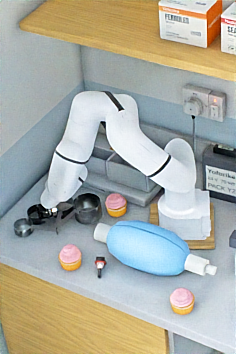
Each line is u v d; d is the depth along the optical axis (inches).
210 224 89.62
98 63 101.02
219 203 94.45
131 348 89.62
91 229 93.03
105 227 87.74
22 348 102.98
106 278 86.99
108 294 85.22
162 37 83.04
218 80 92.64
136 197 94.83
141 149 78.55
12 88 91.56
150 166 79.67
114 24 86.27
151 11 87.71
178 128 100.25
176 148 83.94
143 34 84.14
